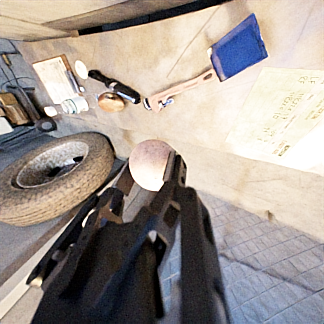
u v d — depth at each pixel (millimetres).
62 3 323
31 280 102
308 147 337
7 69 2205
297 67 289
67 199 1137
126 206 1254
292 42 278
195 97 407
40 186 1156
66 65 634
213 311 52
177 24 352
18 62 1957
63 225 1161
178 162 121
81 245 94
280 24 276
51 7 346
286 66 294
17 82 2260
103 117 686
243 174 1050
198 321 51
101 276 70
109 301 67
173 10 813
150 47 409
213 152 1089
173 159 124
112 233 95
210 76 364
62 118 2135
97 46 505
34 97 2239
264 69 309
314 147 333
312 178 857
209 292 54
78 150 1694
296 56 283
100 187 1463
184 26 346
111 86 501
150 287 68
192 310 53
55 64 668
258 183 1026
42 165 1527
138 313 61
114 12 355
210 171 1189
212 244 78
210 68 356
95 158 1327
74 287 79
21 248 1061
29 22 461
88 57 551
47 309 82
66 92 734
